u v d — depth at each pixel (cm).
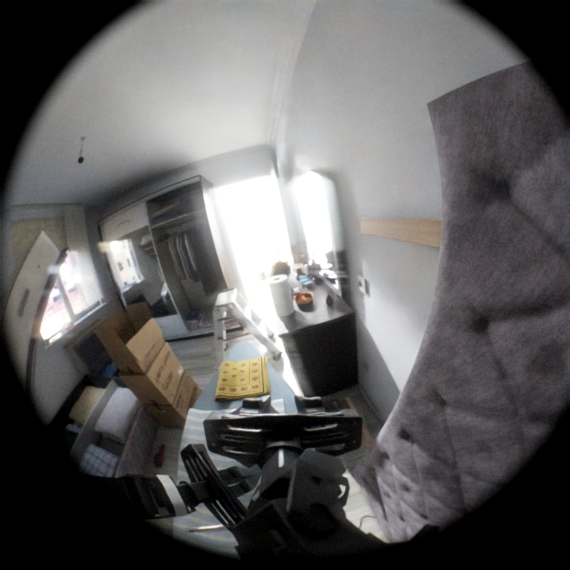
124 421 59.7
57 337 67.8
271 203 419.7
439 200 33.6
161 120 98.1
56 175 50.3
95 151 74.8
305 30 44.3
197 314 241.0
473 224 18.5
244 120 155.1
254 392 48.8
